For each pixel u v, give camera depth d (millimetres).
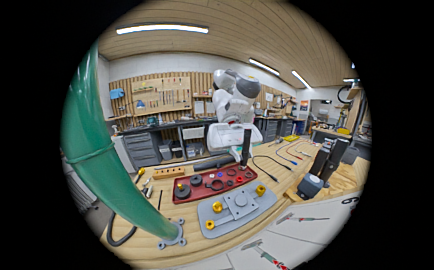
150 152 1181
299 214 72
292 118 2407
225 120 264
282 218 90
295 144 438
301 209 80
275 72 1976
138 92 1195
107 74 776
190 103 1684
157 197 164
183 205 155
